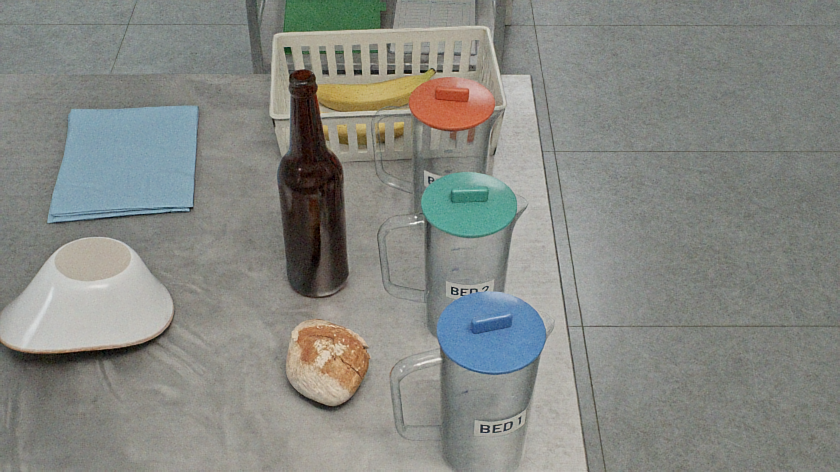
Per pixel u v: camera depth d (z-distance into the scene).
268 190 1.288
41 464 0.998
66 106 1.410
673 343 2.242
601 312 2.306
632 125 2.797
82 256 1.090
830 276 2.392
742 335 2.260
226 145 1.352
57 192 1.271
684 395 2.141
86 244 1.108
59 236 1.226
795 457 2.033
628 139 2.753
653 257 2.432
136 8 3.205
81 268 1.074
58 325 1.053
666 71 2.981
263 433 1.026
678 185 2.619
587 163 2.680
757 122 2.810
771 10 3.223
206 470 0.994
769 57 3.036
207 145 1.352
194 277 1.179
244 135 1.367
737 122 2.810
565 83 2.934
